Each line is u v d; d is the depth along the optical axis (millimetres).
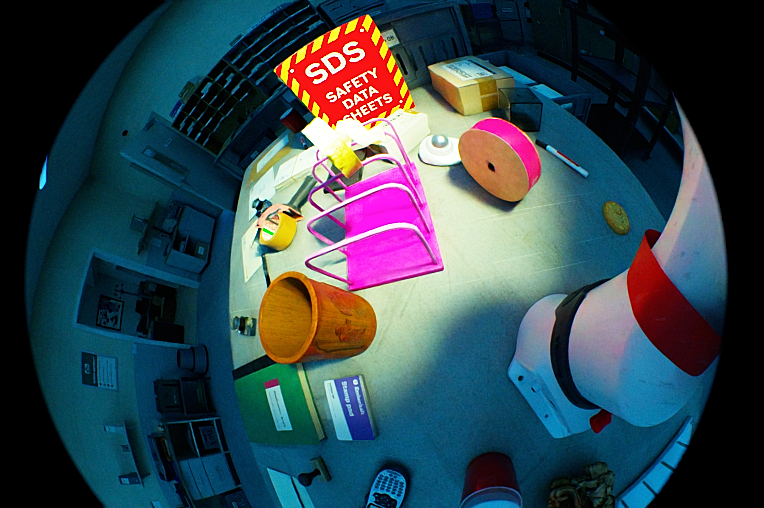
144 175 1590
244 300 557
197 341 2423
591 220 216
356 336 290
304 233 494
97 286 1953
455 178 349
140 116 836
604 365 64
